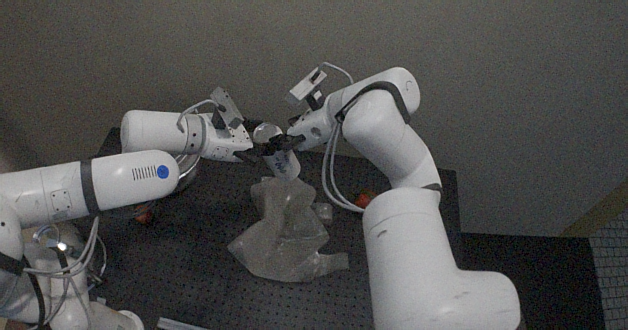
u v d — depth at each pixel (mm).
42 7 880
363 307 907
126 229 1023
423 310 253
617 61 805
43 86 1202
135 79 1141
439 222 328
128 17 922
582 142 1123
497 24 817
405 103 476
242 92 1153
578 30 765
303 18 896
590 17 722
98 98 1241
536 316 1545
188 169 974
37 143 1587
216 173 1146
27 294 461
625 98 907
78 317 554
